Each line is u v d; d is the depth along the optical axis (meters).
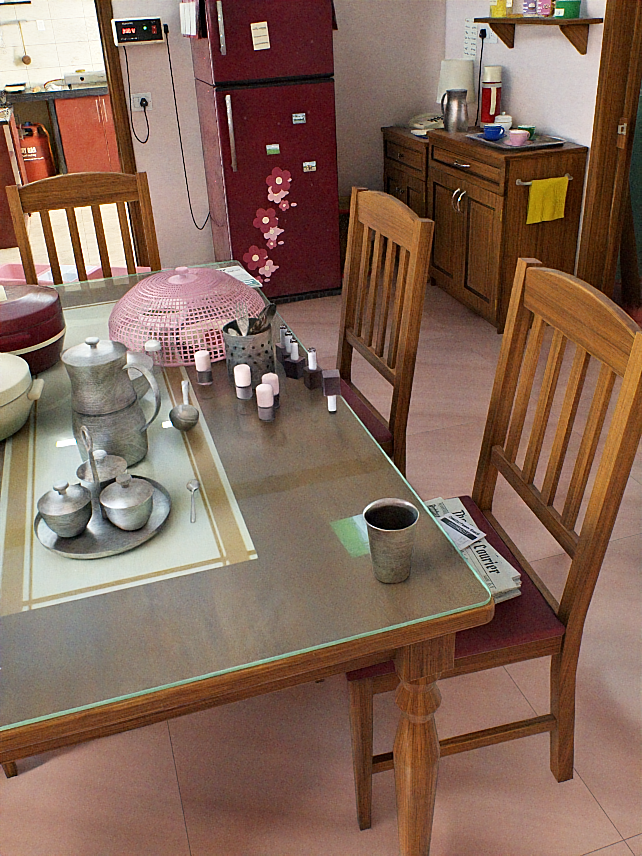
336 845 1.497
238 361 1.517
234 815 1.564
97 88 6.874
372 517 1.021
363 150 4.570
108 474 1.173
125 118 4.101
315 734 1.729
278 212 3.912
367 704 1.342
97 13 3.919
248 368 1.475
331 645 0.934
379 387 3.233
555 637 1.386
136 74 4.028
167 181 4.321
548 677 1.838
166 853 1.499
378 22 4.266
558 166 3.354
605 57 3.133
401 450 2.023
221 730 1.750
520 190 3.352
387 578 1.014
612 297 4.020
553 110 3.559
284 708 1.797
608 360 1.236
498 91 3.787
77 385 1.240
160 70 4.054
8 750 0.857
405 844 1.280
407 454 2.756
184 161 4.299
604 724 1.712
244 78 3.576
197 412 1.394
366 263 2.101
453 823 1.525
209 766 1.668
